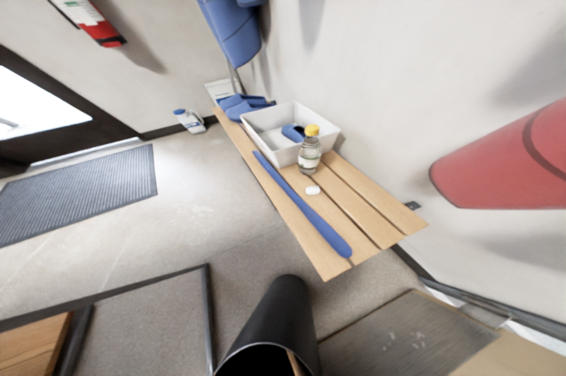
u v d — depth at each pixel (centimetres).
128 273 70.2
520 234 26.0
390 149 38.7
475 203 16.9
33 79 87.5
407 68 26.1
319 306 58.7
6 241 83.6
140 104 112.0
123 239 80.7
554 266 24.7
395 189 45.5
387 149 39.5
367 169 51.3
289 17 41.9
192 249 75.2
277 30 49.4
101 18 68.6
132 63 92.1
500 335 32.4
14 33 68.9
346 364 40.2
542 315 30.6
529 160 11.2
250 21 51.3
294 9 38.9
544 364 25.7
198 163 114.7
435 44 21.7
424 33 22.0
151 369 51.2
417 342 38.2
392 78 28.9
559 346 48.9
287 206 40.4
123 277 69.3
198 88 118.2
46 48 75.6
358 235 34.6
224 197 93.6
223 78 119.1
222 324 57.2
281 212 39.4
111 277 69.6
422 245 49.8
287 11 41.3
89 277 70.2
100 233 83.7
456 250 39.4
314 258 32.2
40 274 72.3
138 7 75.9
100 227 86.0
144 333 57.0
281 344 23.2
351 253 31.9
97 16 67.4
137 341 55.7
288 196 42.4
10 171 115.2
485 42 18.2
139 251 76.2
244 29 51.7
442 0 19.1
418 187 38.1
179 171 110.5
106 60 86.9
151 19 80.7
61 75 85.0
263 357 37.1
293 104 56.1
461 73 21.2
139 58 91.4
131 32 81.8
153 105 116.0
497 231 28.8
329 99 47.3
